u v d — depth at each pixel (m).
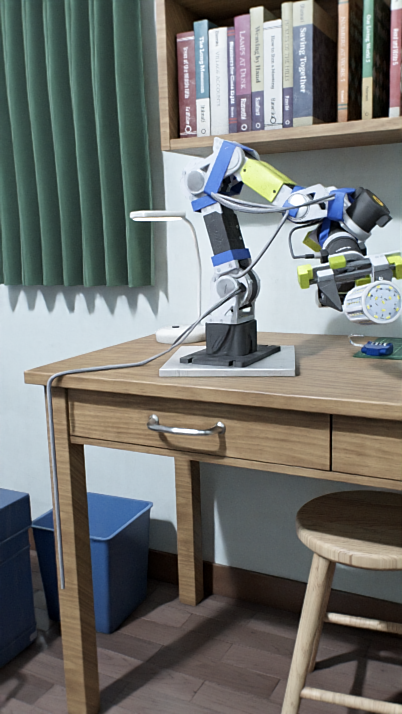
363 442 1.005
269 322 1.647
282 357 1.228
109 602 1.652
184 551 1.774
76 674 1.357
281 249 1.600
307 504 1.322
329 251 1.075
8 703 1.439
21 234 1.826
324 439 1.033
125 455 1.918
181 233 1.714
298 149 1.502
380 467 1.000
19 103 1.776
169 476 1.861
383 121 1.239
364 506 1.311
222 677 1.503
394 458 0.988
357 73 1.349
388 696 1.427
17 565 1.575
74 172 1.767
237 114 1.394
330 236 1.090
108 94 1.660
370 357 1.266
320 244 1.113
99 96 1.642
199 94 1.427
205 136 1.404
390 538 1.173
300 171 1.547
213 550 1.837
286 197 1.119
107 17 1.632
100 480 1.976
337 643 1.614
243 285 1.181
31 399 2.044
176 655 1.586
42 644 1.644
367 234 1.082
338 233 1.086
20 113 1.781
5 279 1.875
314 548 1.178
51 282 1.821
